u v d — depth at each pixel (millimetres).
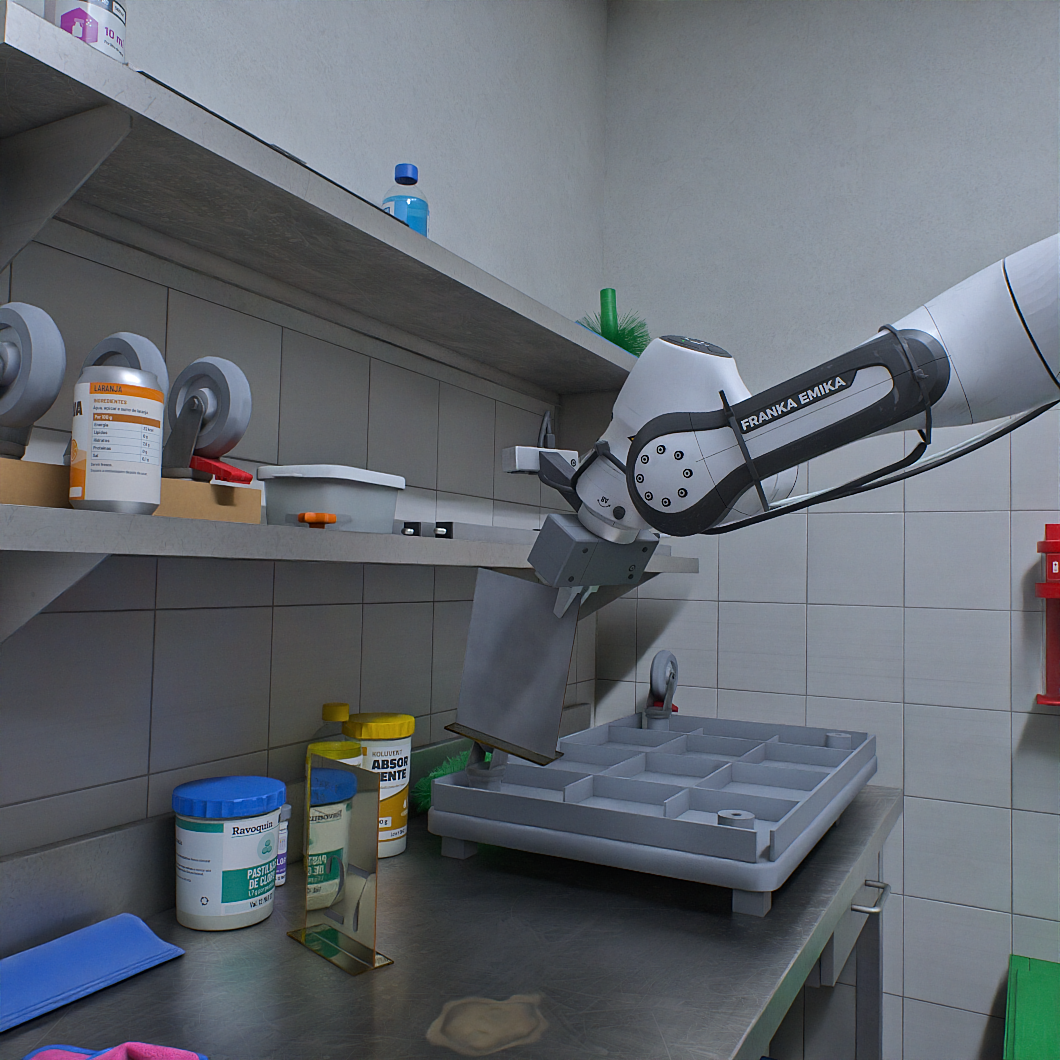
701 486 719
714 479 716
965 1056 1671
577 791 1256
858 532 1804
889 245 1804
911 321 667
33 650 898
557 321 1309
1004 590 1680
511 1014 786
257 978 844
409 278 1168
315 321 1252
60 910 896
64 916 900
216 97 1102
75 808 937
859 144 1841
